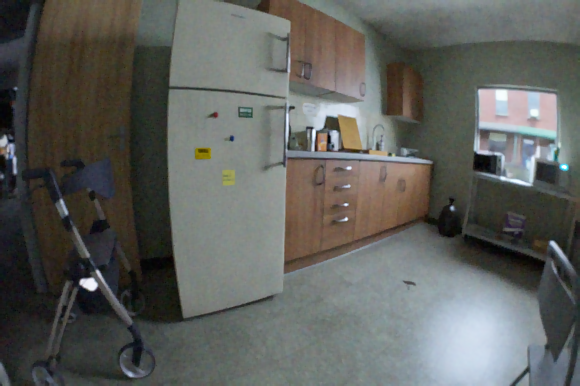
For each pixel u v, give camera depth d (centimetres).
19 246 131.6
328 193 191.7
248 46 116.1
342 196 201.9
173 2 143.2
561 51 98.7
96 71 108.1
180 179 108.7
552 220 144.8
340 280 181.8
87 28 94.5
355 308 146.0
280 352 109.5
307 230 185.3
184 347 103.1
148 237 167.1
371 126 297.0
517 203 195.1
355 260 216.3
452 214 263.3
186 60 99.4
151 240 168.9
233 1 171.5
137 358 74.4
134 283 113.1
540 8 84.3
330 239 202.1
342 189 200.6
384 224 250.2
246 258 137.3
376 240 257.0
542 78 137.7
